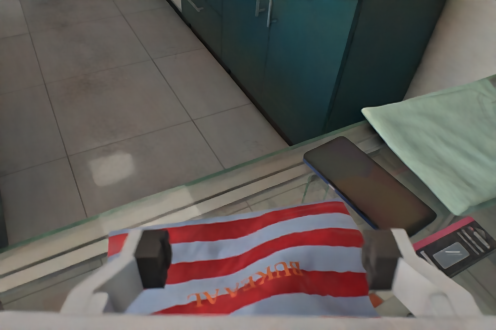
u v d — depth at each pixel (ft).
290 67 5.090
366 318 0.356
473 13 4.108
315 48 4.495
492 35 4.006
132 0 9.247
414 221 1.409
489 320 0.347
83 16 8.616
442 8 4.368
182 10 8.055
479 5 4.025
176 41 8.101
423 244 2.714
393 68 4.715
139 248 0.481
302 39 4.664
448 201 1.468
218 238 1.332
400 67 4.773
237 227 1.374
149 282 0.493
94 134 6.092
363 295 1.220
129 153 5.854
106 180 5.476
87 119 6.319
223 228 1.367
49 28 8.202
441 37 4.543
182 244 1.293
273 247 1.230
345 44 4.029
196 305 1.100
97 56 7.564
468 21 4.185
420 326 0.343
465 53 4.339
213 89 7.054
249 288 1.106
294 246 1.203
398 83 4.999
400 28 4.256
